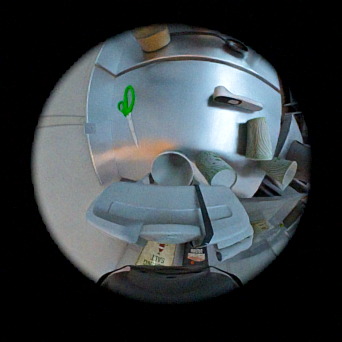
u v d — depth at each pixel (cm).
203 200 6.9
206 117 16.1
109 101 17.8
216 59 7.8
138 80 14.5
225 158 18.7
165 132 19.9
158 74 13.2
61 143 7.5
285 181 7.0
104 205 5.4
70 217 8.4
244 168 18.1
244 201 22.9
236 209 5.6
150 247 27.4
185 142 19.8
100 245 15.6
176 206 6.7
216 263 23.7
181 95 15.1
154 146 22.1
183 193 8.4
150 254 23.8
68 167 10.3
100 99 14.1
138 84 15.2
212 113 15.3
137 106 18.2
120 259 23.7
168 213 6.2
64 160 9.0
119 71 13.0
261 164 14.6
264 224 18.7
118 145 25.0
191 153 20.5
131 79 14.5
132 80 14.6
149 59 10.7
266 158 9.4
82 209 13.6
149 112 18.4
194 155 20.6
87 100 10.3
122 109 18.4
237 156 17.5
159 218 5.6
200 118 16.5
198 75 11.6
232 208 5.9
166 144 21.1
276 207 18.3
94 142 17.5
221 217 5.4
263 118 8.1
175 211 6.4
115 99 18.0
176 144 20.5
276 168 8.9
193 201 7.3
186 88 14.0
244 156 16.9
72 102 6.7
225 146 17.6
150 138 21.4
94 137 17.1
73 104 7.2
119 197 6.9
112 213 5.2
